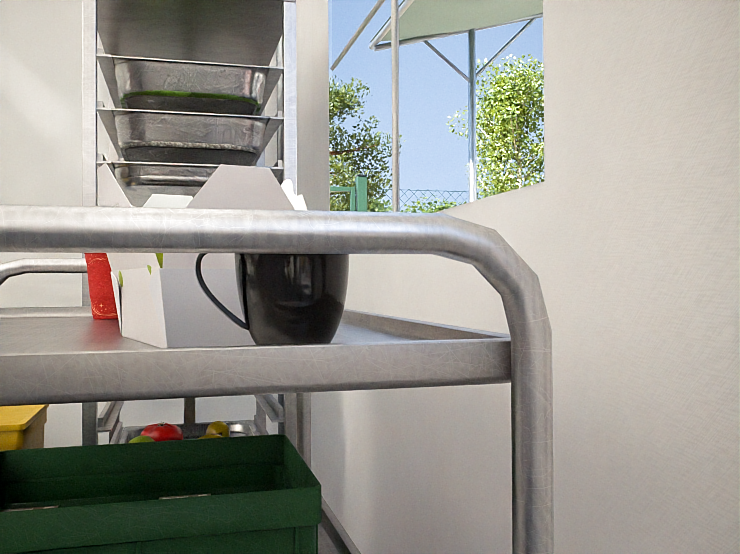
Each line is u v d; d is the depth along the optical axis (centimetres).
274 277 46.8
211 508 78.9
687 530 47.4
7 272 110.7
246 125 144.7
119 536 76.4
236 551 80.1
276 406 149.0
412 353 43.2
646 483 52.0
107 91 195.5
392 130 113.5
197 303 56.9
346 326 84.6
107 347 58.8
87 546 75.9
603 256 57.8
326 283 47.7
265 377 40.9
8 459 100.7
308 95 183.4
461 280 88.0
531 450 42.5
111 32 161.2
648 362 51.8
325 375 41.8
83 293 133.4
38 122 191.6
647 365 51.9
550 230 66.5
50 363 38.1
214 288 57.5
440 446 94.9
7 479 100.6
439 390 95.5
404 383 43.2
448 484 92.0
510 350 44.8
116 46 170.8
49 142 192.1
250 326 48.8
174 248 37.8
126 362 39.0
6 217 35.4
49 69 192.3
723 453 44.0
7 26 190.0
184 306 56.4
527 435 42.6
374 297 129.4
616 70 55.9
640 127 52.7
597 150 58.6
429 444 98.9
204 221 37.8
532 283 42.5
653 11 51.1
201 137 142.5
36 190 191.1
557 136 65.2
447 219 41.5
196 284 56.7
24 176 190.5
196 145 142.6
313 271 47.1
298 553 81.4
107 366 38.8
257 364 40.8
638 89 53.0
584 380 60.5
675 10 48.6
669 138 49.3
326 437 162.8
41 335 72.8
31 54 191.4
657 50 50.6
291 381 41.3
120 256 65.8
